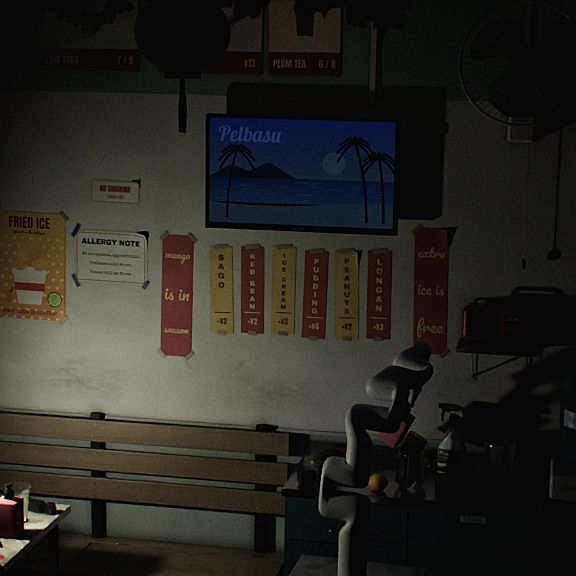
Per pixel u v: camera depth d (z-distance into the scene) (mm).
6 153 5128
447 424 4972
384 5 3819
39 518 4682
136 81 4973
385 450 5014
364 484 4235
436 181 4817
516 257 4809
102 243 5114
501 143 4746
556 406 4878
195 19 3464
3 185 5154
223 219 4916
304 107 4864
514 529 4550
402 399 4280
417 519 4613
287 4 4803
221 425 5147
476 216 4811
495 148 4754
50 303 5202
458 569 4616
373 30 4752
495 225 4803
